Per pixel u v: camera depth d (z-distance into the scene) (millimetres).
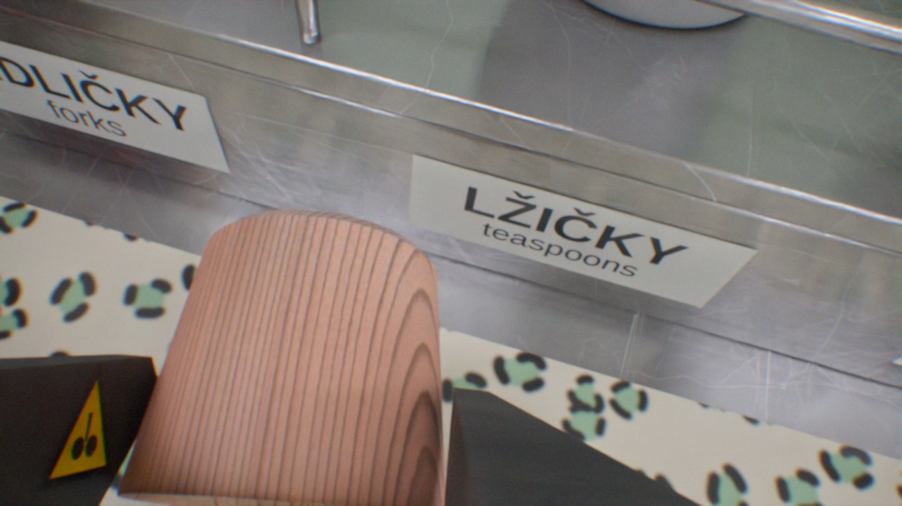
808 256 209
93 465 103
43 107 260
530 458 56
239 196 279
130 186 280
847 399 259
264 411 101
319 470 98
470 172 220
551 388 248
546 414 243
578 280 261
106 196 276
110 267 257
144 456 104
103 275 255
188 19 201
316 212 122
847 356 254
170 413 105
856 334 239
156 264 259
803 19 149
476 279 272
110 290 252
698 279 237
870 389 263
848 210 188
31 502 87
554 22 215
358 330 112
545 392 247
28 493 87
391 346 114
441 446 121
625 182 204
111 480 109
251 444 98
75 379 96
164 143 258
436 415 121
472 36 208
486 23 212
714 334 269
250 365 105
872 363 253
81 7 204
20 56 235
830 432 252
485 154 211
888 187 192
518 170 213
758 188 190
